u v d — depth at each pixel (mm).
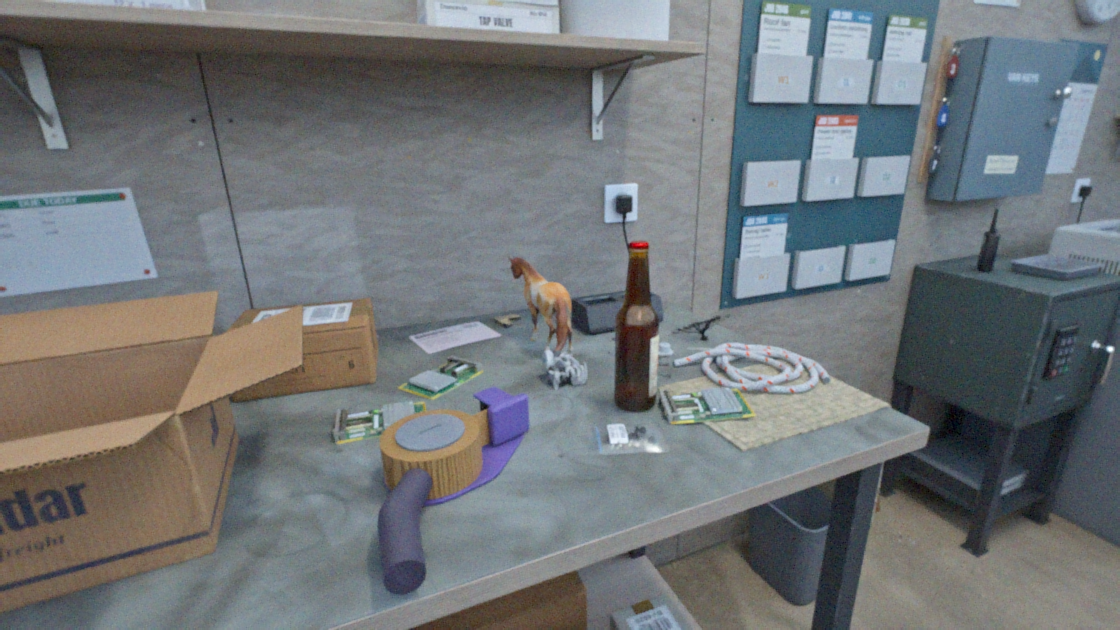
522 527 533
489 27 858
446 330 1068
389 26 729
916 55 1452
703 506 566
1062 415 1705
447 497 571
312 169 960
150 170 867
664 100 1202
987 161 1567
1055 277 1529
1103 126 1939
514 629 1149
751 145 1325
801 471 619
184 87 854
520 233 1153
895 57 1423
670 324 1092
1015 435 1553
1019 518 1834
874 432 692
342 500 576
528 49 857
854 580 814
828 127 1398
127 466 453
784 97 1302
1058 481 1770
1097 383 1692
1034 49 1511
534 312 991
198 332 641
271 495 585
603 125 1160
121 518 462
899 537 1755
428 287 1106
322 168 966
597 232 1228
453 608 471
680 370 880
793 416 726
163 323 650
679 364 890
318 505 568
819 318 1616
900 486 2006
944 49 1496
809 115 1372
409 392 816
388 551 445
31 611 445
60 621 435
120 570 474
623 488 589
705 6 1177
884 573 1614
